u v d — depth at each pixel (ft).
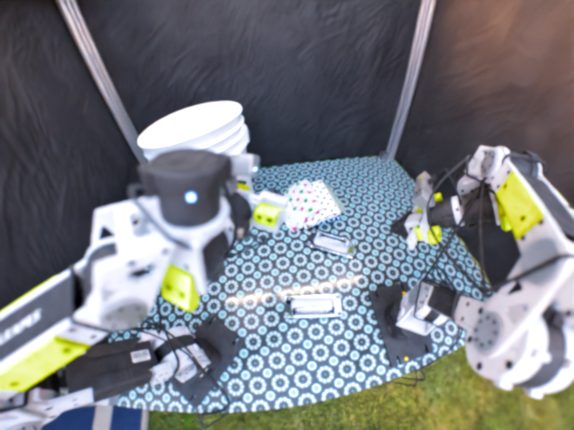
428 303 0.876
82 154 1.295
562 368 0.211
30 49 0.650
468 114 1.480
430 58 1.684
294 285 1.691
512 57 0.859
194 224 0.465
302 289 1.662
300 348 1.326
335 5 1.408
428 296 0.908
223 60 1.702
